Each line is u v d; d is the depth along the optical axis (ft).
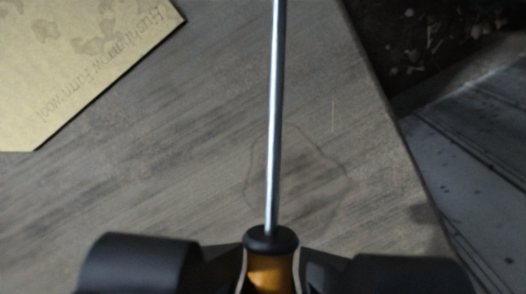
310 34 0.550
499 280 1.414
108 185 0.621
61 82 0.558
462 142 2.226
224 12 0.536
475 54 3.162
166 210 0.640
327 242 0.673
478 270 1.489
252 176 0.624
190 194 0.632
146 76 0.563
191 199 0.635
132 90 0.569
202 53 0.554
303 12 0.539
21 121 0.576
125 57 0.549
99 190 0.624
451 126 2.453
